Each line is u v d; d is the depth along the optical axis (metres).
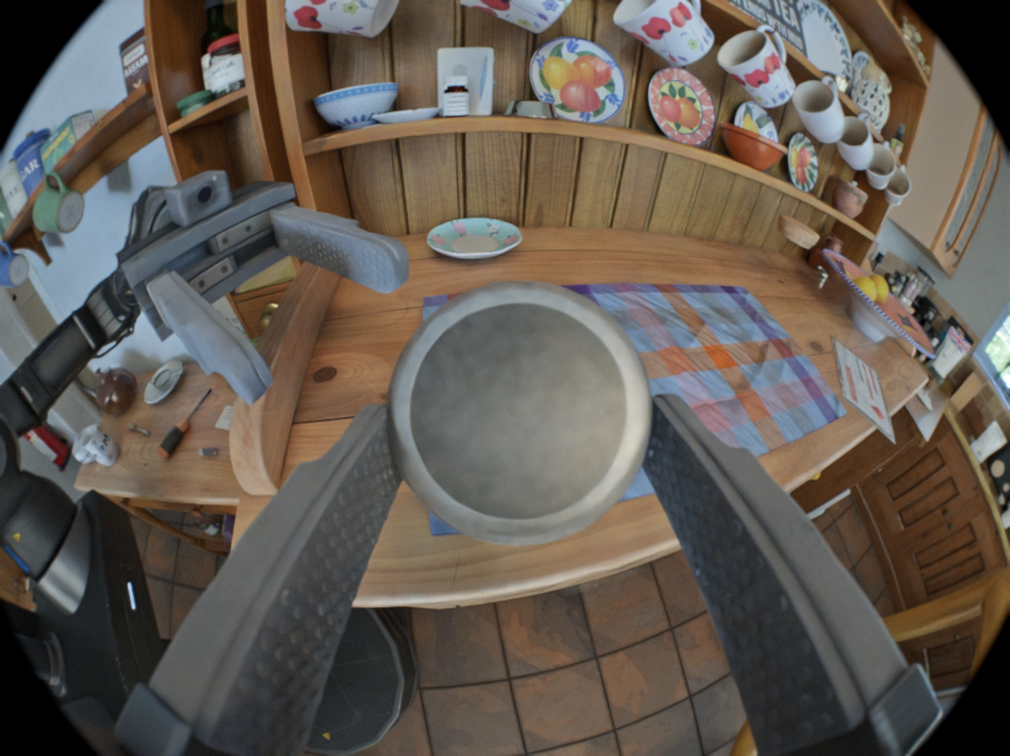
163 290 0.079
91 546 0.125
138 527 0.840
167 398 0.517
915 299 0.635
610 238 0.545
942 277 0.559
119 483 0.347
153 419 0.472
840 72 0.209
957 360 0.447
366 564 0.062
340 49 0.252
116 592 0.119
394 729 0.597
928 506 0.558
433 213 0.504
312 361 0.311
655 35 0.186
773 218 0.583
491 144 0.427
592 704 0.686
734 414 0.279
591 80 0.342
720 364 0.328
